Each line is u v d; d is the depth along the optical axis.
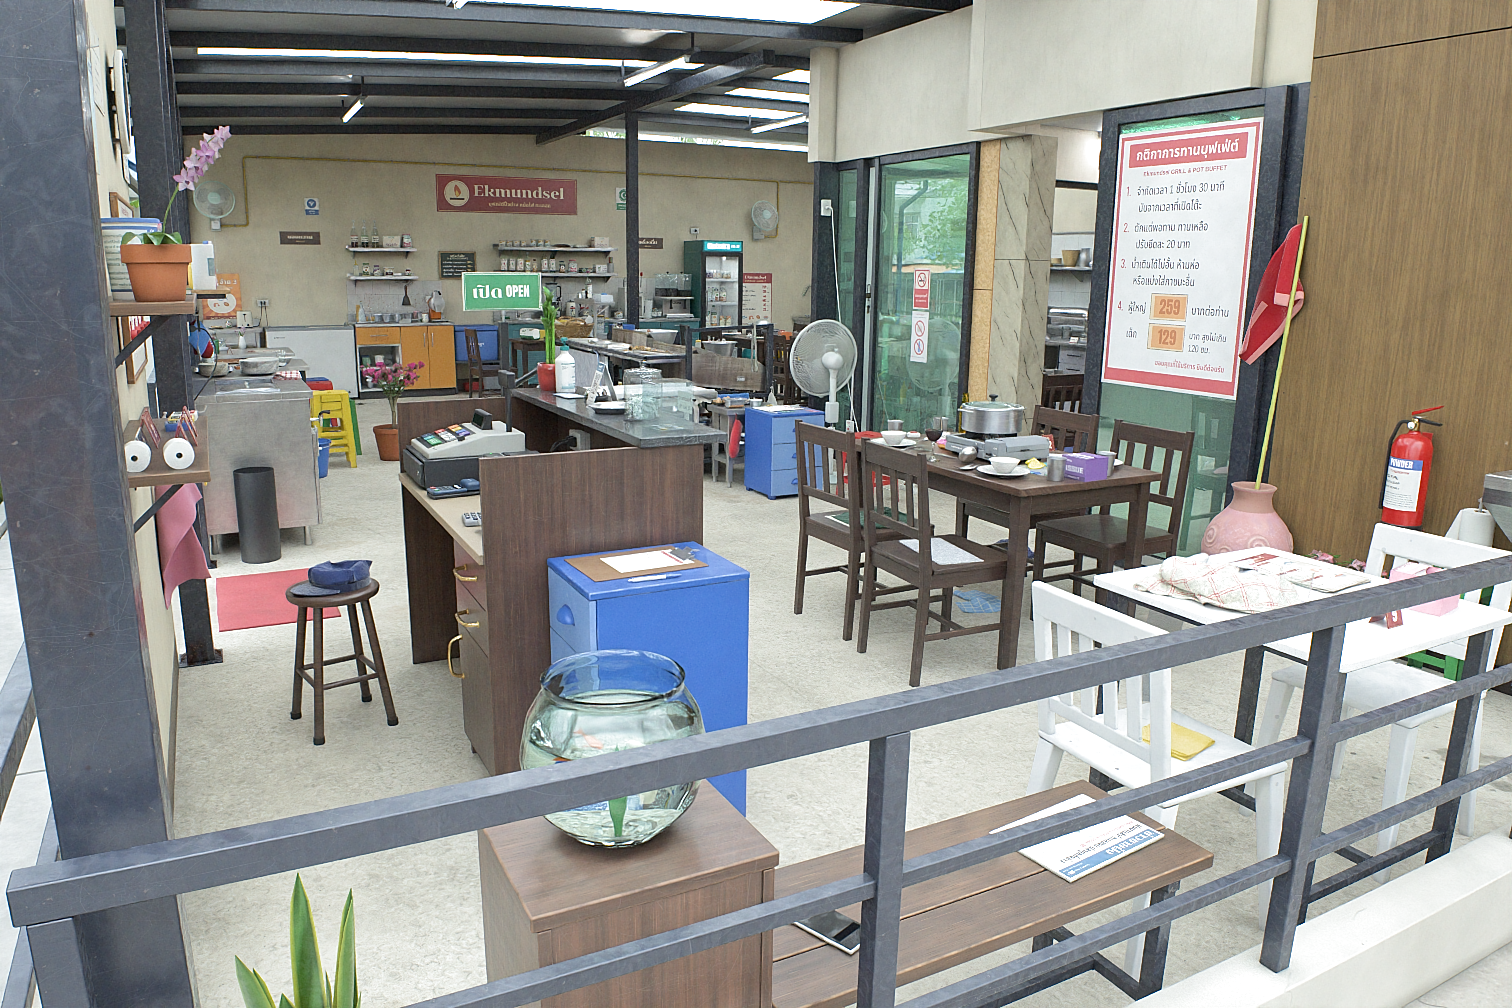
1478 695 2.416
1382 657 2.111
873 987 1.414
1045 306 6.531
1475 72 3.671
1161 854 1.929
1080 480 3.878
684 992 1.406
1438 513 3.965
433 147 12.373
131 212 3.381
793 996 1.541
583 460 2.802
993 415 4.258
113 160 2.962
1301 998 1.899
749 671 3.986
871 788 1.372
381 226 12.286
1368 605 1.795
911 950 1.651
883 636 4.385
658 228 13.901
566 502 2.803
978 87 6.006
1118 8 5.042
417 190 12.391
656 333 9.077
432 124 12.158
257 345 11.418
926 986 2.213
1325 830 2.839
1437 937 2.125
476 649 2.976
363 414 10.836
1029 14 5.582
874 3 6.373
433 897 2.509
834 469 8.081
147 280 1.983
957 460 4.275
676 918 1.375
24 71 0.865
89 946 1.034
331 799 2.967
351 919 1.420
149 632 2.758
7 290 0.893
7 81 0.861
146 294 1.992
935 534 6.108
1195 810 2.957
